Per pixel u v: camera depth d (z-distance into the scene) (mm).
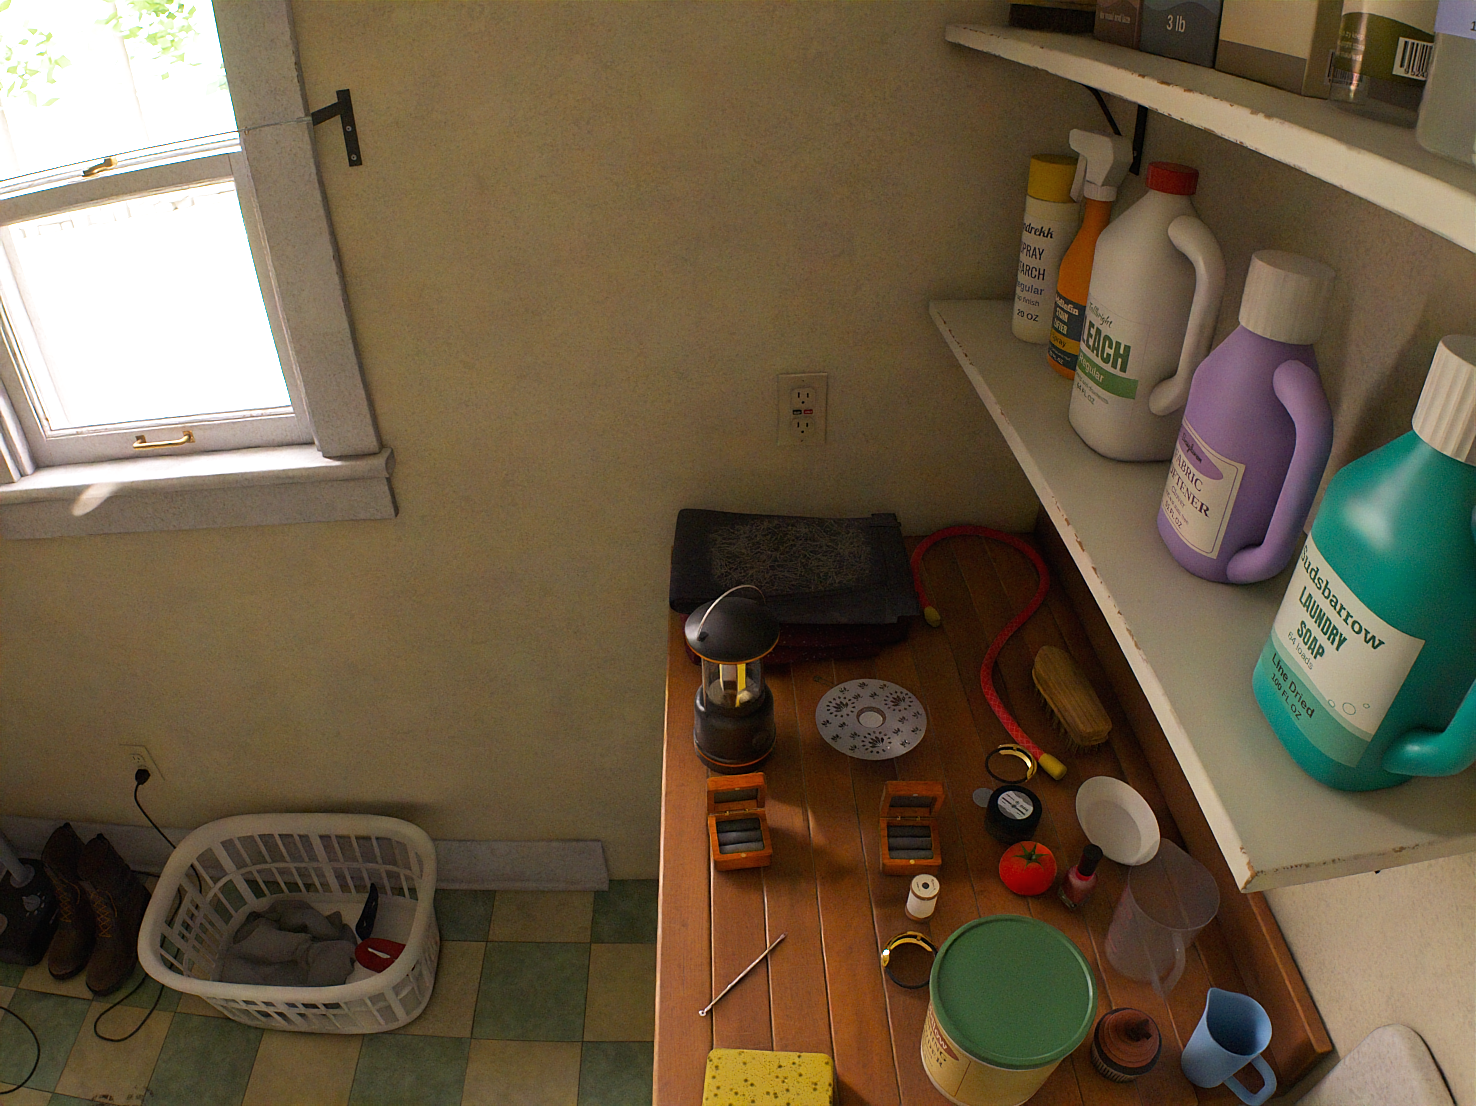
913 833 919
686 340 1222
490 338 1215
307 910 1816
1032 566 1319
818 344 1227
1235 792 490
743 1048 753
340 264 1143
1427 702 427
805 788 1004
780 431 1300
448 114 1033
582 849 1863
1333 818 465
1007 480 1356
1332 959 646
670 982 811
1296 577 501
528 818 1823
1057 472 796
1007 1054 613
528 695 1612
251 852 1896
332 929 1803
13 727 1693
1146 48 701
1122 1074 676
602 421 1294
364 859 1895
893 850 906
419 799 1791
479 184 1088
